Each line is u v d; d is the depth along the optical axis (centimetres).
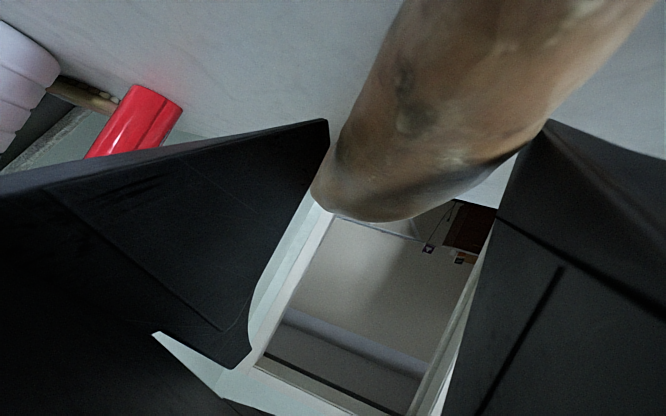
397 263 287.4
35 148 21.8
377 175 5.6
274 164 6.4
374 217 9.6
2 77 11.3
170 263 5.0
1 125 12.3
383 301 281.7
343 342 280.6
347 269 296.3
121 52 10.5
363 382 228.9
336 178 8.1
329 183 8.9
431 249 250.5
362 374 241.1
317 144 7.6
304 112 11.0
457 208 287.7
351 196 8.0
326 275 299.4
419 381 259.4
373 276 289.3
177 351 75.3
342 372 234.6
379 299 283.0
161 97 14.6
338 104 9.3
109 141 13.7
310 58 7.1
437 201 6.8
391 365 267.1
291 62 7.6
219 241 5.8
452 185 5.4
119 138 13.9
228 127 17.6
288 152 6.6
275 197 6.9
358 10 5.1
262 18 6.1
